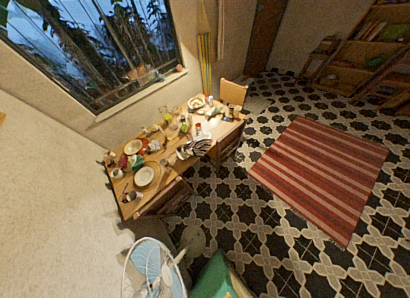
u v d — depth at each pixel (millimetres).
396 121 1675
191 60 1533
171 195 974
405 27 1417
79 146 1065
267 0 1733
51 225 494
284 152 1694
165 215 1104
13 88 801
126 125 1497
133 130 1608
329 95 2168
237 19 1606
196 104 1387
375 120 1738
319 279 1009
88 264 508
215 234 1303
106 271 546
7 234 382
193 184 1663
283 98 2330
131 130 1588
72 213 601
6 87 782
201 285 839
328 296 953
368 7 1574
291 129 1890
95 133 1316
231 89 1423
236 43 1858
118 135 1509
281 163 1613
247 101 2442
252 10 1675
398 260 994
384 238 1076
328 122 1854
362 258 1033
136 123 1572
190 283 1025
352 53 1886
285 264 1090
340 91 2094
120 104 1314
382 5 1392
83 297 426
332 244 1111
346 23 1768
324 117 1918
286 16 2177
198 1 1187
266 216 1316
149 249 509
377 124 1698
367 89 1755
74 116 1105
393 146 1498
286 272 1062
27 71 797
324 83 2200
